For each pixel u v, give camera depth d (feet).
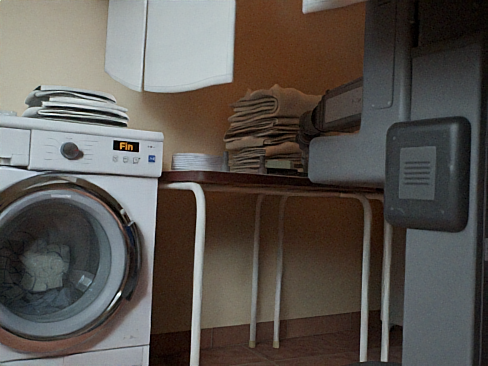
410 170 2.719
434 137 2.619
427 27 2.805
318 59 8.913
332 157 3.261
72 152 4.701
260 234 8.264
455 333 2.541
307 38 8.784
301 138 5.495
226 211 7.930
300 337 8.618
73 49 6.710
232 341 7.948
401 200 2.760
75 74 6.723
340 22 9.185
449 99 2.636
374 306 9.625
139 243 4.995
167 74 3.817
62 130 4.713
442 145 2.579
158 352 7.299
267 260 8.336
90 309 4.808
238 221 8.044
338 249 9.150
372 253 9.599
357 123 4.241
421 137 2.681
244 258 8.102
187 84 3.387
